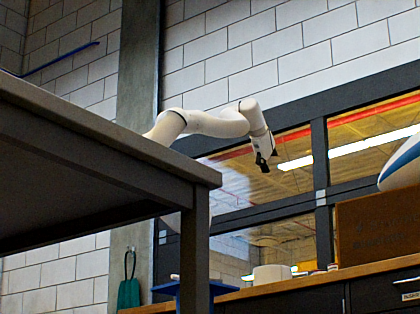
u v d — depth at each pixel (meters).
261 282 3.142
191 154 5.413
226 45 5.599
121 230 5.694
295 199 4.760
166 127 2.789
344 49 4.936
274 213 4.825
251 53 5.426
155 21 6.174
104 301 5.580
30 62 7.109
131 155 1.779
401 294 2.654
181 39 5.915
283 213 4.783
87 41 6.652
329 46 5.019
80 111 1.641
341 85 4.802
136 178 1.770
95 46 6.559
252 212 4.934
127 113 6.042
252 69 5.374
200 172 1.905
